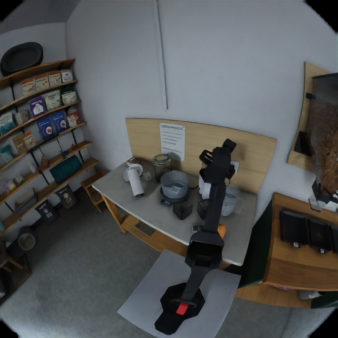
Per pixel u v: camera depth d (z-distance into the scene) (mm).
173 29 492
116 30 634
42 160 1256
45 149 1423
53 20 506
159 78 765
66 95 1257
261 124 573
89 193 1681
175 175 1050
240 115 624
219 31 388
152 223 700
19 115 810
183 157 998
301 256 302
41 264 920
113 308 699
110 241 1365
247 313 518
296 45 194
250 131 635
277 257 360
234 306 627
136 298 436
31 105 912
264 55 350
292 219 485
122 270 1067
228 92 591
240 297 652
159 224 692
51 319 362
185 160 1004
